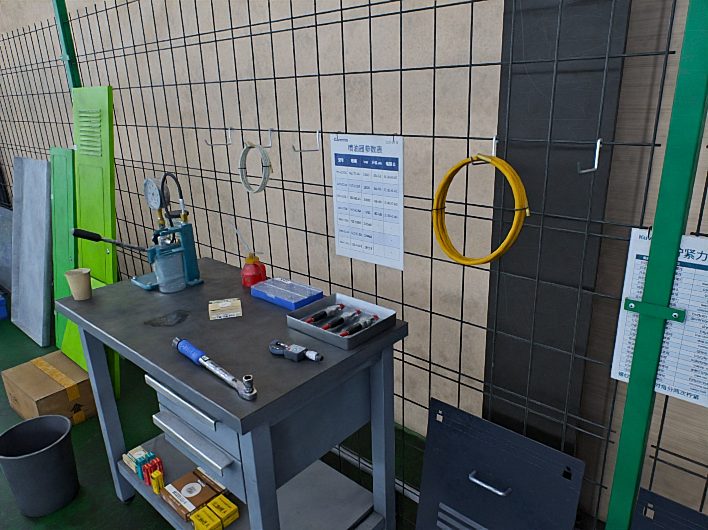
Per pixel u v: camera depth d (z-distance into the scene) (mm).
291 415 1226
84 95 2390
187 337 1345
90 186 2456
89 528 1781
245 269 1674
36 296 3243
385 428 1459
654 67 1279
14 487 1787
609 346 1541
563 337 1229
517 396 1361
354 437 2204
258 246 2612
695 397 983
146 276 1775
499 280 1305
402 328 1372
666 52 871
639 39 1285
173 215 1735
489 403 1430
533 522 1278
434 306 1950
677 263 943
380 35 1786
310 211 2277
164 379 1197
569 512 1214
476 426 1360
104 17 3019
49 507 1839
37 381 2349
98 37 3141
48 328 3100
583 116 1068
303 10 1988
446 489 1445
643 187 1366
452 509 1438
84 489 1961
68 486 1881
